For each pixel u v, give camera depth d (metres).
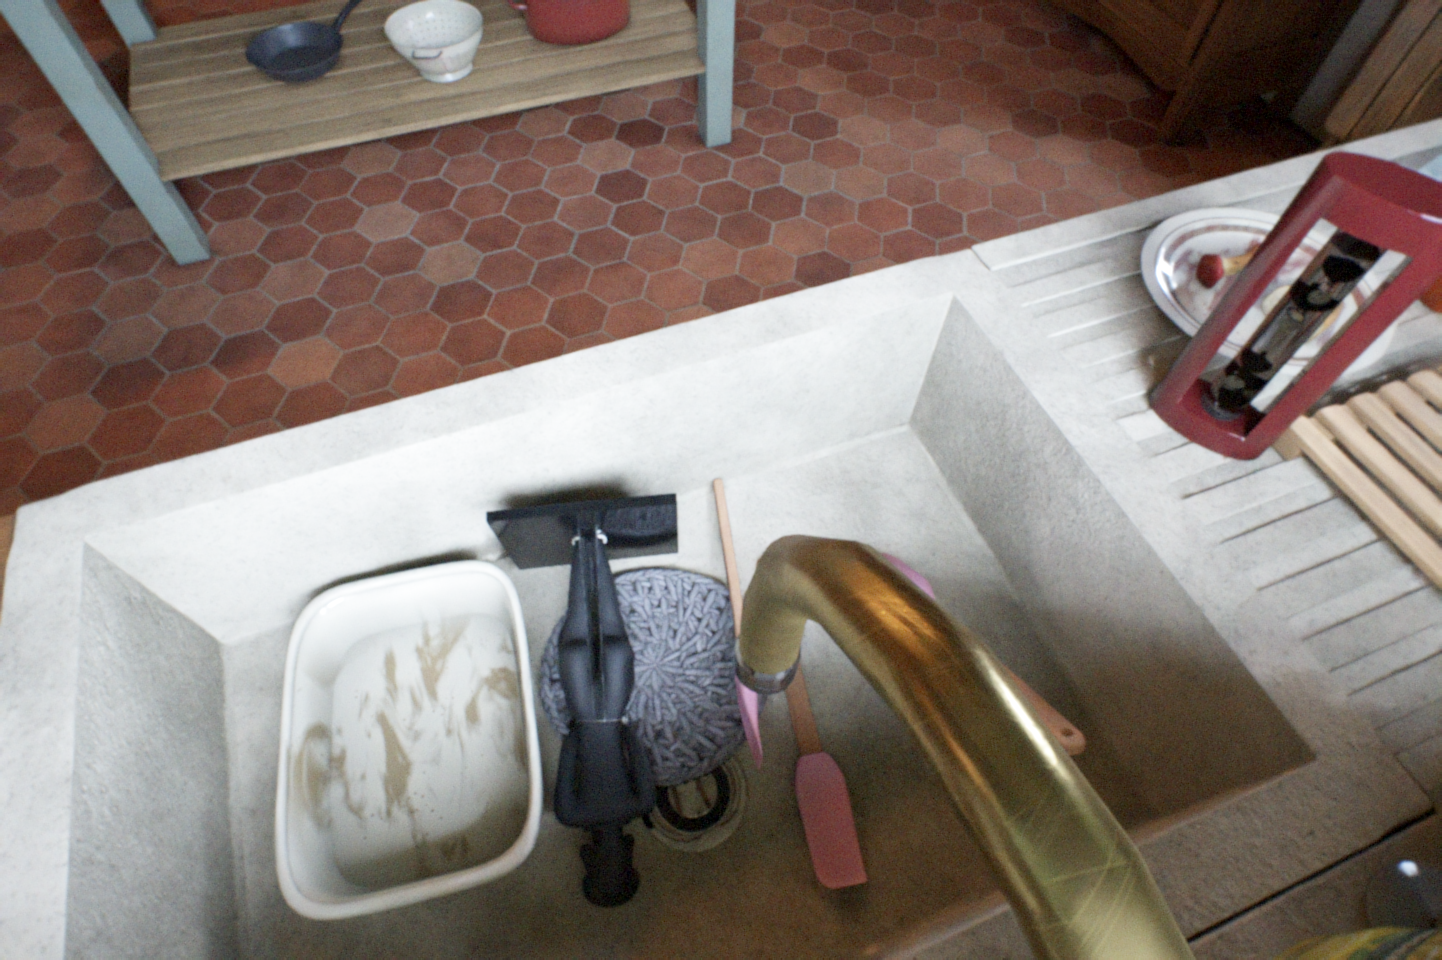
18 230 2.084
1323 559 0.572
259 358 1.853
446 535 0.715
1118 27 2.386
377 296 1.969
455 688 0.686
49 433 1.726
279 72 2.003
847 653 0.176
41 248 2.047
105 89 1.692
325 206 2.154
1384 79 2.053
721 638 0.711
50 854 0.451
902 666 0.154
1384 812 0.473
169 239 1.958
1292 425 0.602
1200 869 0.455
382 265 2.030
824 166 2.282
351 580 0.714
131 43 2.152
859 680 0.703
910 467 0.830
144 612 0.608
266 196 2.175
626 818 0.608
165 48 2.141
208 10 2.708
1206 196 0.790
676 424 0.713
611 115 2.404
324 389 1.804
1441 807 0.480
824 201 2.195
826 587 0.184
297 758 0.612
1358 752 0.492
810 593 0.190
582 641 0.655
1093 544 0.630
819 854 0.616
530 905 0.603
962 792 0.140
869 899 0.609
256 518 0.611
